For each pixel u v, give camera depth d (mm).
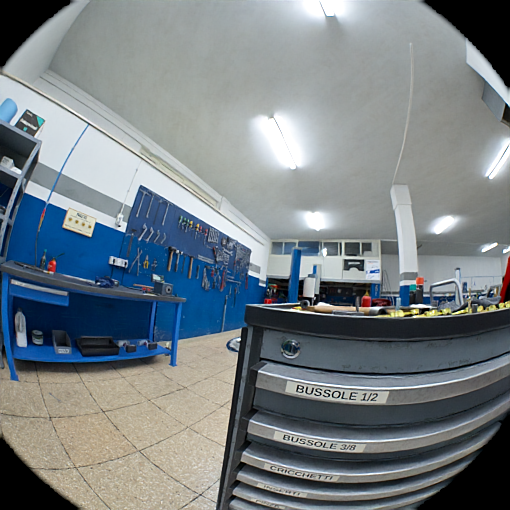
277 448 183
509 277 154
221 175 5129
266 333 246
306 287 489
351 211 5974
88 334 1371
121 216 1755
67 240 1239
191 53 1624
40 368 632
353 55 1294
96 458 264
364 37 913
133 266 1936
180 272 2617
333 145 3314
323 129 2961
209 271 3215
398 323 167
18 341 527
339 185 4685
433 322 143
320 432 154
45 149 852
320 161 3921
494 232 3293
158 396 1087
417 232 6175
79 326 1295
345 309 332
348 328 195
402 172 3360
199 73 2030
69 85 1406
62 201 1152
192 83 2228
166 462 452
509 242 2931
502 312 72
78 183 1278
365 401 138
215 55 1696
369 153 3206
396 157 2997
